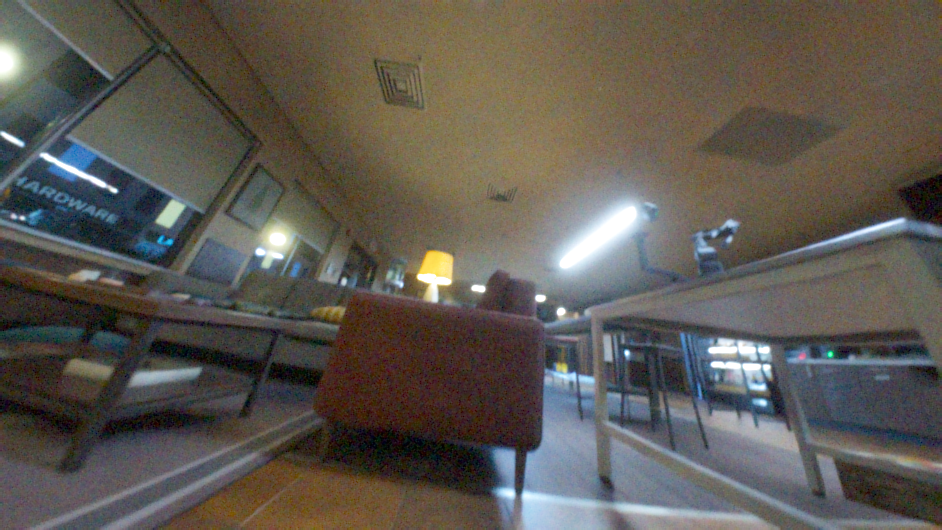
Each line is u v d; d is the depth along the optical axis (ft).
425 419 2.550
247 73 7.508
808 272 1.519
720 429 7.238
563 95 7.209
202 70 6.275
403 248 22.062
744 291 1.880
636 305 3.044
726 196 10.009
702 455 4.553
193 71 6.176
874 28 4.705
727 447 5.303
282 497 1.880
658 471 3.566
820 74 5.633
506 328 3.016
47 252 4.150
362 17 6.071
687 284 2.371
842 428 9.479
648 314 3.645
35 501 1.265
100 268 4.926
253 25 6.539
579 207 12.314
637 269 18.656
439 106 8.166
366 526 1.753
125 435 2.159
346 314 2.978
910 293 1.111
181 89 6.094
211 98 6.752
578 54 6.167
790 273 1.611
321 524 1.691
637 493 2.836
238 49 7.082
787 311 2.595
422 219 16.129
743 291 1.886
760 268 1.771
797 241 12.164
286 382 5.201
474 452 3.390
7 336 3.289
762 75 5.891
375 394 2.609
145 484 1.652
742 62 5.723
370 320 2.935
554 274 22.595
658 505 2.615
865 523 2.502
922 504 2.591
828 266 1.430
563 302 29.835
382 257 22.237
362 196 14.486
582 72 6.546
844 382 9.596
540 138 8.775
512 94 7.417
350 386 2.623
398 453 2.998
